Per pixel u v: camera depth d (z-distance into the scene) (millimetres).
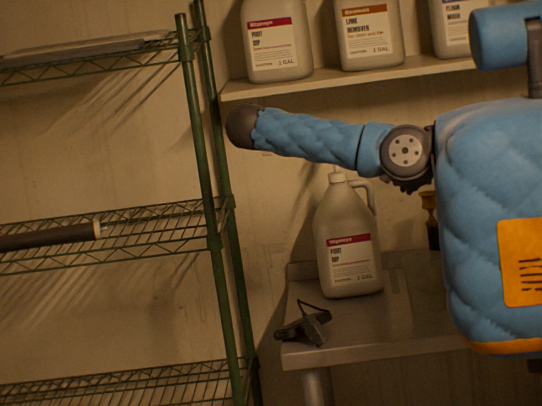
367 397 3731
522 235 2489
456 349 3057
